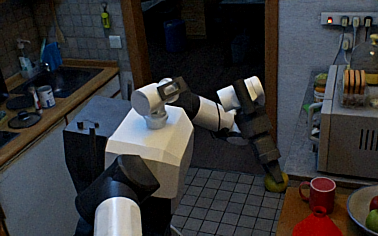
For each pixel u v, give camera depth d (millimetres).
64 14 2787
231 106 1157
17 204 2063
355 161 1459
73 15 2768
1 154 1947
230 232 2576
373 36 1526
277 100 2557
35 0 2813
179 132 1085
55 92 2907
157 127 1062
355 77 1394
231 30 6209
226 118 1370
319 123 1477
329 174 1533
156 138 1025
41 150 2193
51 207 2313
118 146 1000
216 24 5740
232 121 1382
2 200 1936
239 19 5347
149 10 5736
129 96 1210
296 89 2481
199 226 2645
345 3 2165
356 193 1378
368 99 1466
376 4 2117
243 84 1112
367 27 2118
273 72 2464
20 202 2081
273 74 2470
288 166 1598
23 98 2464
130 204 814
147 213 1089
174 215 2757
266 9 2308
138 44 2716
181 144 1063
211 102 1352
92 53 2859
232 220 2667
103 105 1153
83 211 893
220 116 1355
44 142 2210
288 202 1479
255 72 4738
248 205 2778
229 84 4513
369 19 2096
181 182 1098
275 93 2523
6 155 1949
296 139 1760
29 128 2151
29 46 2863
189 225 2662
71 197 2480
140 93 992
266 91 2544
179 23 5420
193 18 5838
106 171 897
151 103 988
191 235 2583
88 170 1081
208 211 2762
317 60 2356
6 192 1987
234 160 3250
